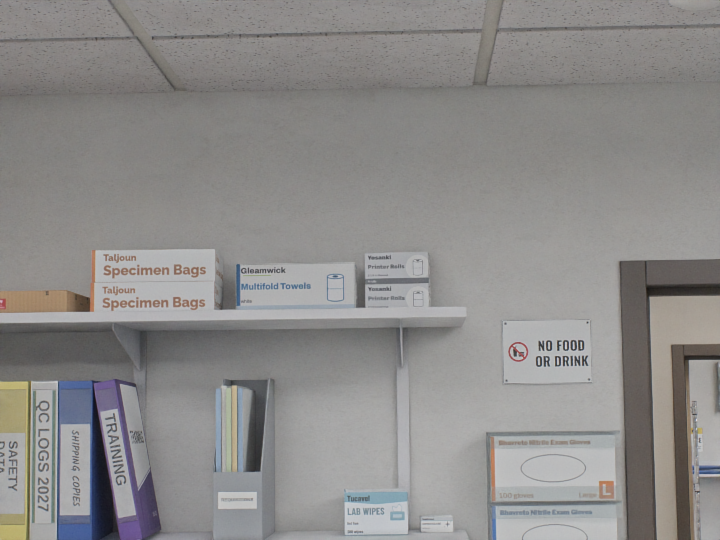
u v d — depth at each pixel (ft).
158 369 9.744
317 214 9.809
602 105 9.808
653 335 21.010
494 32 8.530
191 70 9.265
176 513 9.641
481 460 9.597
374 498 9.115
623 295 9.632
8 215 9.893
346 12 7.986
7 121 9.960
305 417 9.672
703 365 34.318
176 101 9.928
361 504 9.110
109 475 8.745
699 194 9.721
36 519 8.740
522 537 9.282
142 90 9.819
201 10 7.914
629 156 9.766
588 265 9.701
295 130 9.874
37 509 8.746
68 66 9.133
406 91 9.871
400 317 8.731
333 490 9.616
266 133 9.880
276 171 9.850
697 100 9.786
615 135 9.784
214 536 8.718
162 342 9.762
